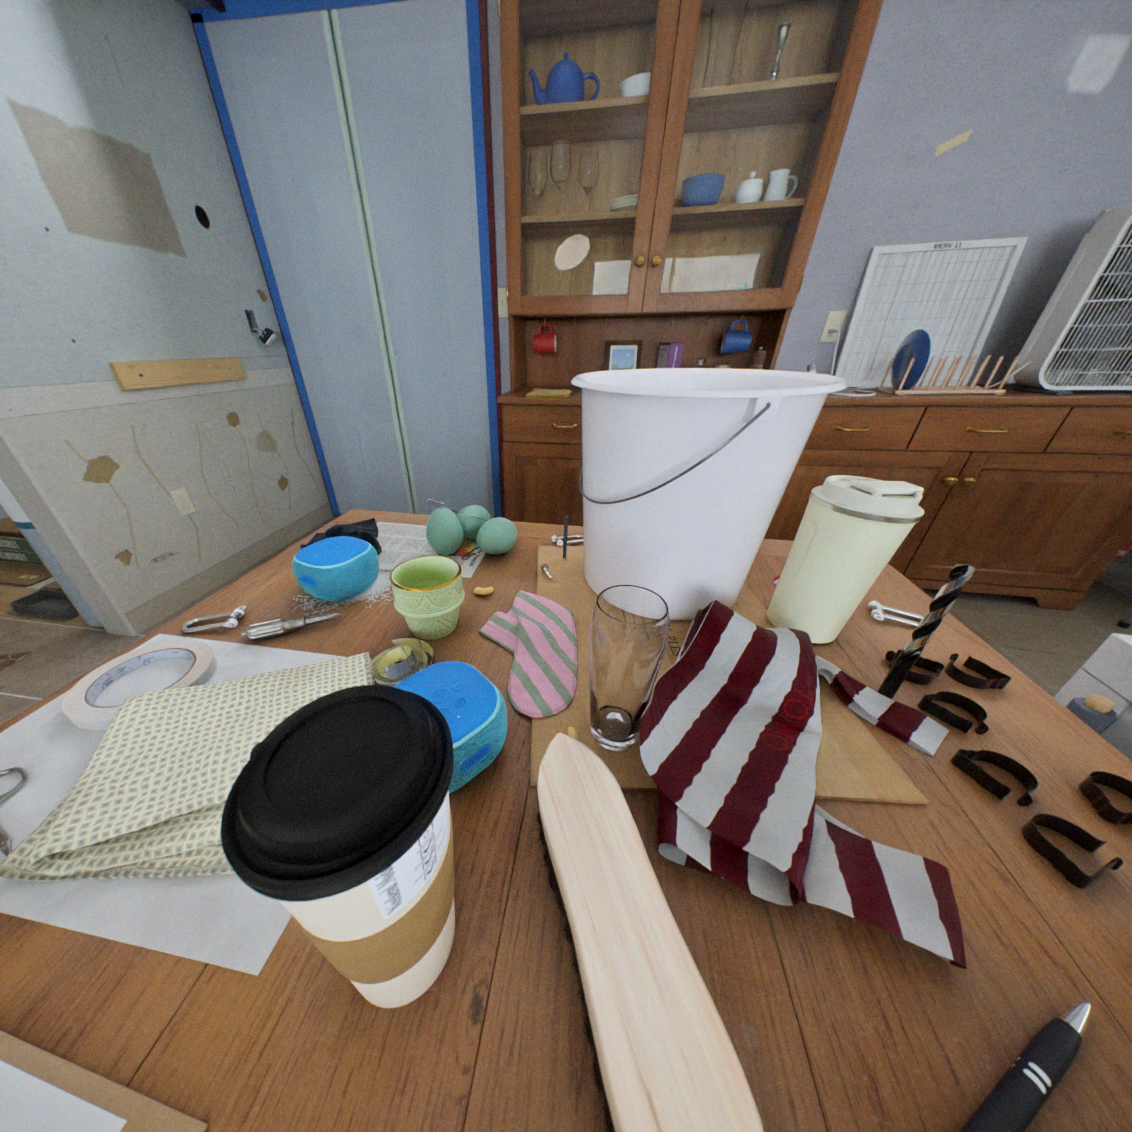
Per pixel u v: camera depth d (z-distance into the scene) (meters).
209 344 1.865
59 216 1.371
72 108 1.386
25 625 1.728
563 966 0.232
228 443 1.985
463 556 0.648
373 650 0.458
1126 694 0.508
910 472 1.671
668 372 0.573
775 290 1.544
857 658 0.450
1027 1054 0.203
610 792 0.269
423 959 0.204
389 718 0.174
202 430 1.860
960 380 1.547
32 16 1.281
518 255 1.628
